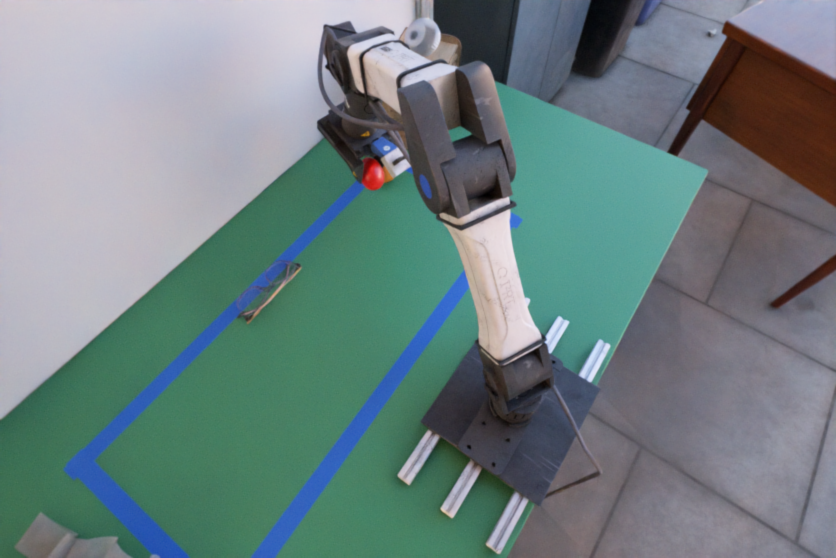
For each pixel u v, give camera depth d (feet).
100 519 2.055
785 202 6.153
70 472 2.156
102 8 1.777
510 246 1.622
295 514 2.058
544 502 4.332
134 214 2.334
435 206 1.520
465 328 2.515
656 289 5.490
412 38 2.843
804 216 6.030
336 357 2.436
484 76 1.406
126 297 2.549
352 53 1.782
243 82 2.483
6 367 2.176
